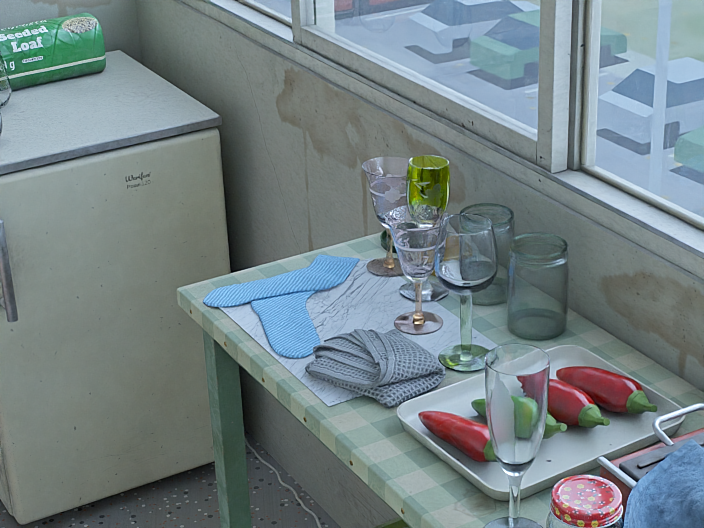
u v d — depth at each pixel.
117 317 2.926
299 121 2.712
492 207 2.189
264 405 3.244
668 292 1.863
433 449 1.710
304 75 2.644
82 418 2.973
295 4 2.640
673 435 1.742
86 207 2.799
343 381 1.851
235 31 2.886
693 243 1.838
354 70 2.503
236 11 2.911
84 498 3.050
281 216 2.896
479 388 1.844
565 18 1.966
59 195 2.760
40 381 2.890
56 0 3.226
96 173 2.783
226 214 3.157
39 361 2.872
